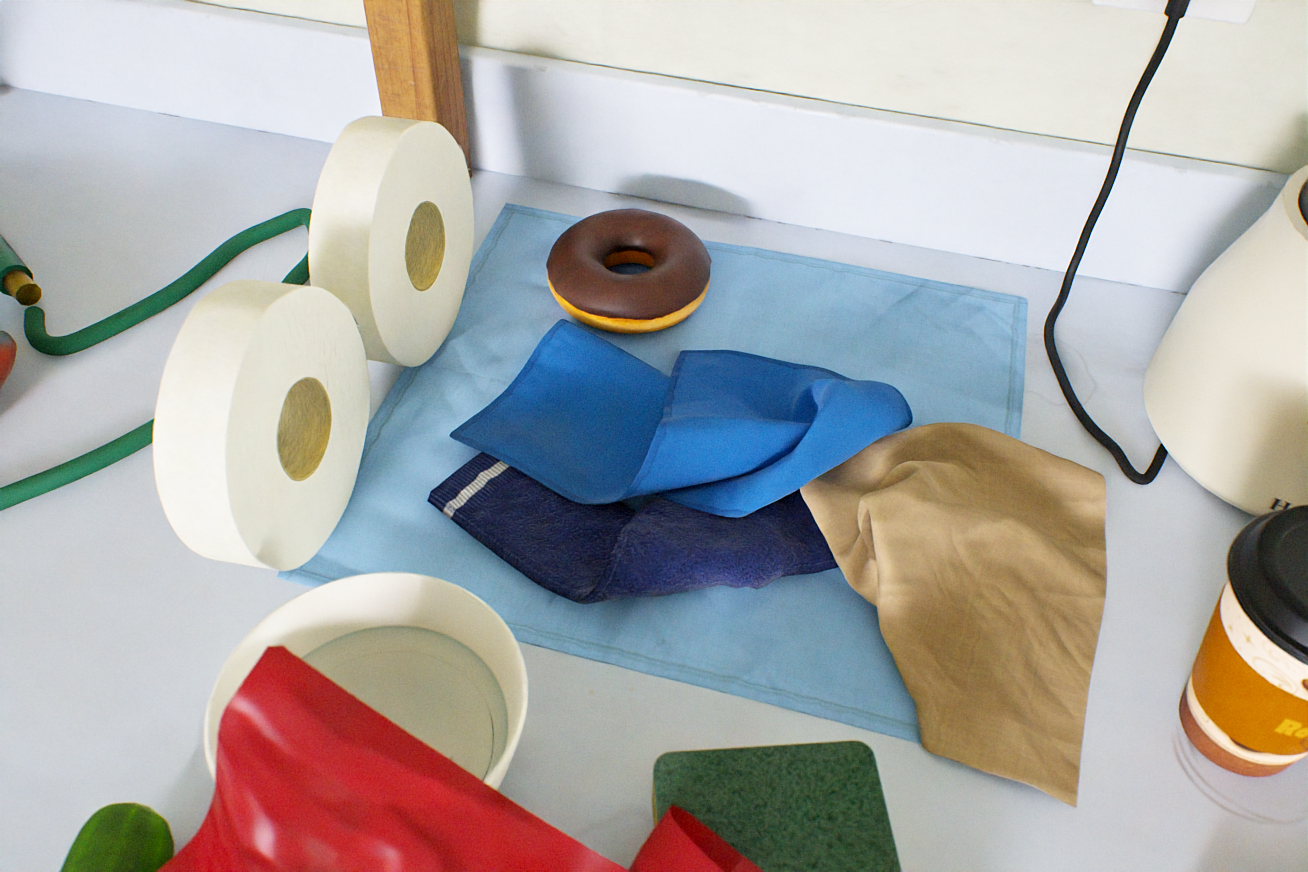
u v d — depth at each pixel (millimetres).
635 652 558
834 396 621
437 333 696
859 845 462
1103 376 700
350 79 813
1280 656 450
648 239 733
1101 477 628
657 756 522
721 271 762
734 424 612
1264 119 678
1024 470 632
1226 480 611
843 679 550
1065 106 705
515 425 655
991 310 739
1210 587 592
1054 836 499
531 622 569
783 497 614
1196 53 662
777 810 471
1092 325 732
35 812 499
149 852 452
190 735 525
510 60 771
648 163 795
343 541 602
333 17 802
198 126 873
